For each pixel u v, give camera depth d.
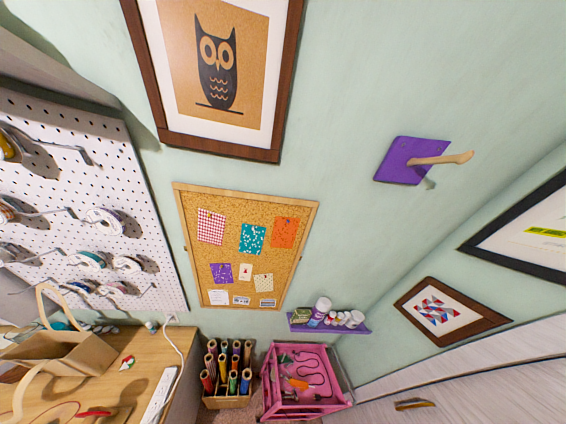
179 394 0.724
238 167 0.380
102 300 0.669
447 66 0.302
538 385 0.395
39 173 0.369
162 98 0.297
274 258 0.560
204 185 0.403
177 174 0.385
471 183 0.433
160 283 0.615
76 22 0.262
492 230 0.446
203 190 0.398
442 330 0.528
